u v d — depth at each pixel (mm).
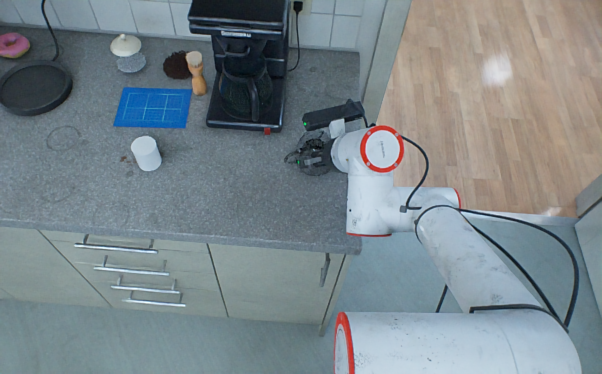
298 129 1155
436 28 2781
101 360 1702
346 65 1285
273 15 884
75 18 1296
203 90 1196
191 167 1083
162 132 1137
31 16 1301
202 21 881
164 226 998
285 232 999
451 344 393
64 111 1164
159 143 1119
